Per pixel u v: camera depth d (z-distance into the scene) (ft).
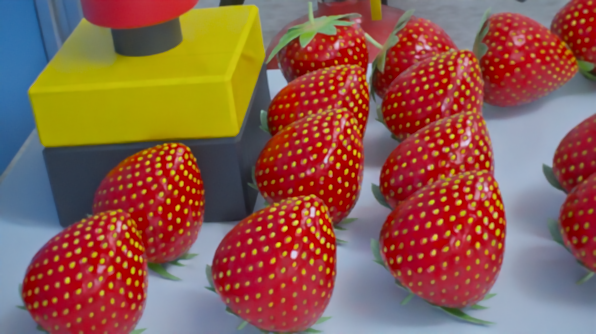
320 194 1.178
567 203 1.065
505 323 1.055
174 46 1.285
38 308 1.039
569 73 1.411
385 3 2.933
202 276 1.186
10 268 1.246
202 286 1.169
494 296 1.094
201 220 1.202
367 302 1.110
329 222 1.042
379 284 1.135
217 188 1.258
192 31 1.327
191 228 1.181
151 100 1.216
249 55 1.313
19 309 1.171
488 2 2.913
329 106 1.281
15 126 1.499
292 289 1.017
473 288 1.032
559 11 1.459
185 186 1.163
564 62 1.400
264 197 1.204
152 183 1.153
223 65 1.222
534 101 1.465
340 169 1.179
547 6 2.900
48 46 1.613
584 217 1.034
